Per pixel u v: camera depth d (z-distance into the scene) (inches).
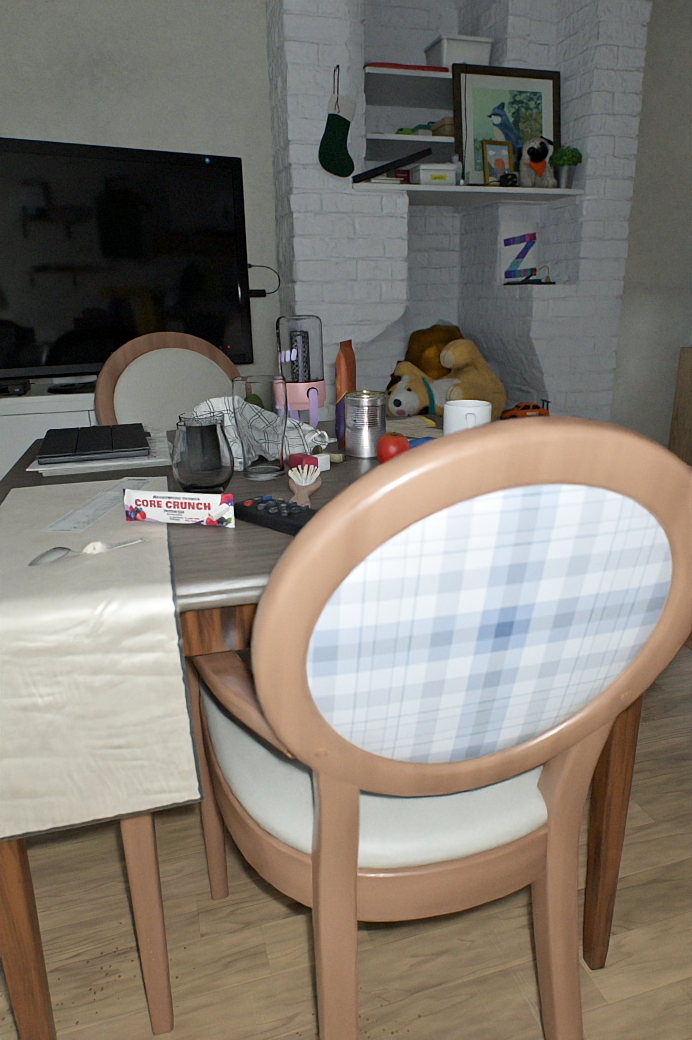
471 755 27.54
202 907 48.78
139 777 29.65
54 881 51.16
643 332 130.91
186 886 50.54
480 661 24.30
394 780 26.65
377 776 26.22
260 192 104.90
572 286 111.19
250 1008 41.79
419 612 22.27
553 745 28.26
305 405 57.42
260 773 33.14
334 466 46.91
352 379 51.04
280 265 107.39
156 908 37.52
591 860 41.87
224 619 30.57
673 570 24.79
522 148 105.36
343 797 26.37
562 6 107.46
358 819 27.36
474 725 26.32
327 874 28.44
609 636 25.59
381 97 115.68
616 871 41.39
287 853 30.44
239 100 100.52
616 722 37.82
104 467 46.74
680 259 128.63
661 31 115.16
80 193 79.65
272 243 107.51
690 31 116.56
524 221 118.91
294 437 50.64
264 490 41.46
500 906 48.44
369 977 43.57
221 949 45.61
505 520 21.20
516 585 22.74
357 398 47.68
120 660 27.90
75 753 28.59
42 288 80.12
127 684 28.28
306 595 20.49
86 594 27.43
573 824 31.51
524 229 118.89
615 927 46.67
